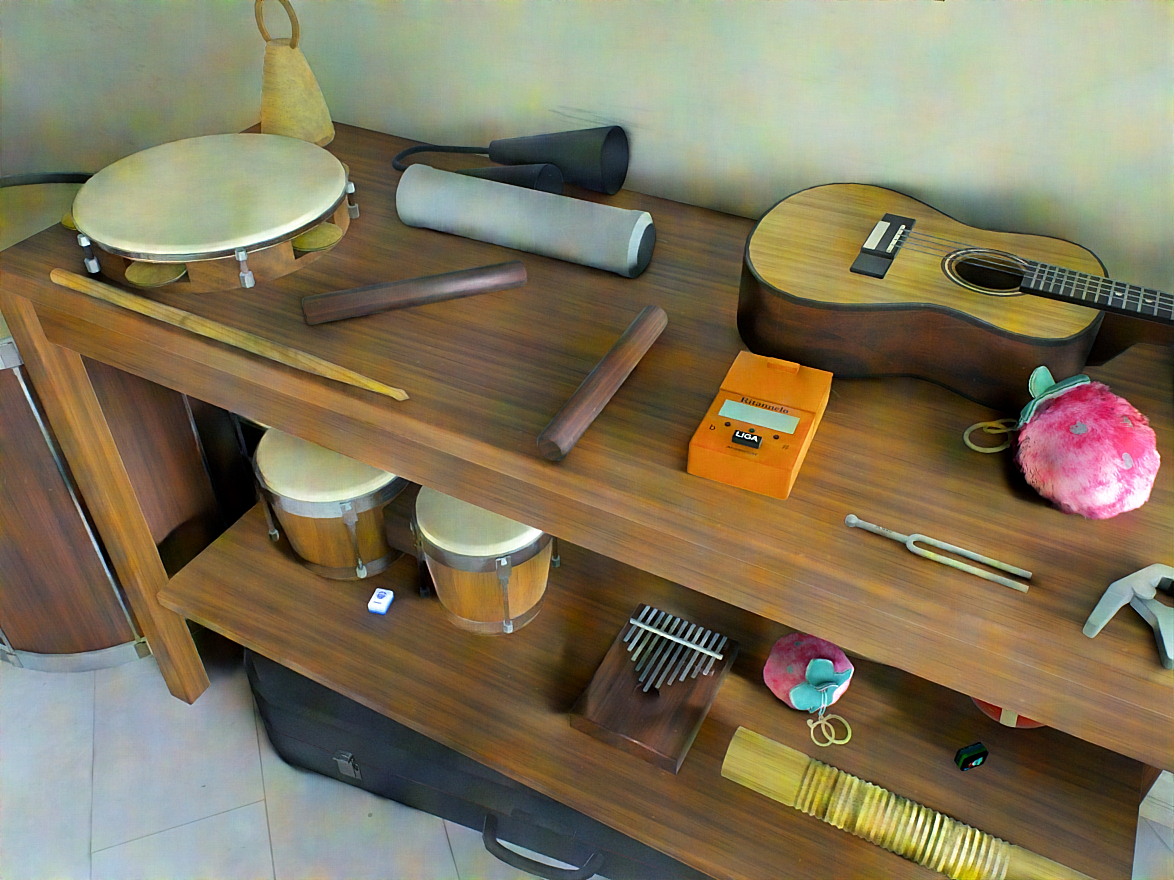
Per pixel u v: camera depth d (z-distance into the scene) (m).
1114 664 0.588
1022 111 0.870
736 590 0.728
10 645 1.408
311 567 1.266
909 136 0.928
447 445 0.766
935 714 1.123
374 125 1.230
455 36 1.101
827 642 1.127
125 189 0.966
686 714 1.087
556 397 0.789
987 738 1.099
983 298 0.773
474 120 1.154
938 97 0.896
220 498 1.464
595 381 0.764
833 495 0.701
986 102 0.879
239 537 1.337
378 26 1.142
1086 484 0.650
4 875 1.201
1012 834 1.012
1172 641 0.588
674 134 1.042
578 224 0.908
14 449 1.189
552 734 1.102
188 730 1.358
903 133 0.929
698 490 0.705
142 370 0.950
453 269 0.943
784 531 0.673
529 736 1.100
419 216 0.974
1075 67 0.831
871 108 0.930
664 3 0.967
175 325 0.868
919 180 0.948
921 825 0.966
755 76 0.965
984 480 0.714
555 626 1.220
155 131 1.432
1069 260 0.819
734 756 1.028
